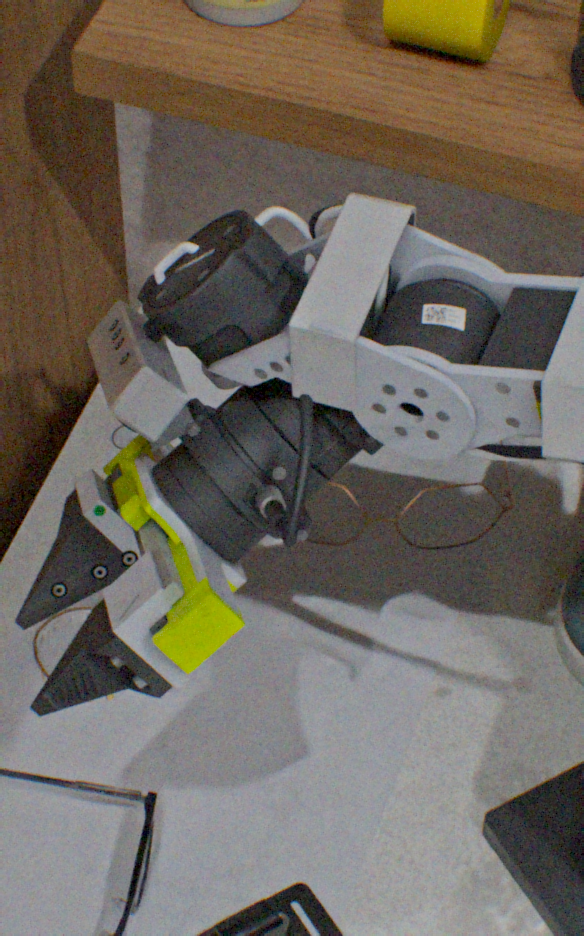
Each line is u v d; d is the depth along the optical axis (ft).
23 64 3.795
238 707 3.970
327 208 3.044
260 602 4.117
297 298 3.027
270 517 3.000
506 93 3.466
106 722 3.950
